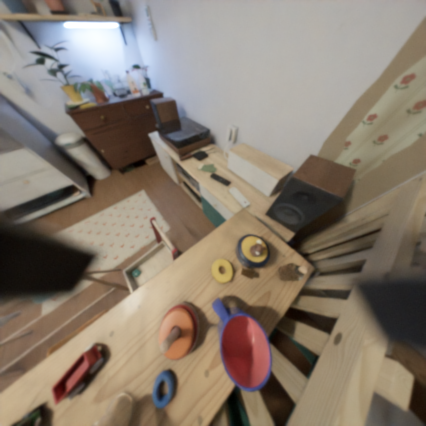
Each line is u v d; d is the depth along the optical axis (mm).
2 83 1023
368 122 422
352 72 398
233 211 656
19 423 226
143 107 1377
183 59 931
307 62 461
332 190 378
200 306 318
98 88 1138
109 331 296
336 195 368
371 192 504
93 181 1693
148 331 294
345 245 460
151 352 273
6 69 980
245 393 292
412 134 371
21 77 1055
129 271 907
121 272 990
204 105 1007
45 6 942
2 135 878
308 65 463
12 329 807
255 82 631
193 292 337
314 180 408
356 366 166
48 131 1324
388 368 160
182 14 752
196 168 897
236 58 643
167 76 1203
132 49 1324
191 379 249
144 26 1090
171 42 938
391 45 331
